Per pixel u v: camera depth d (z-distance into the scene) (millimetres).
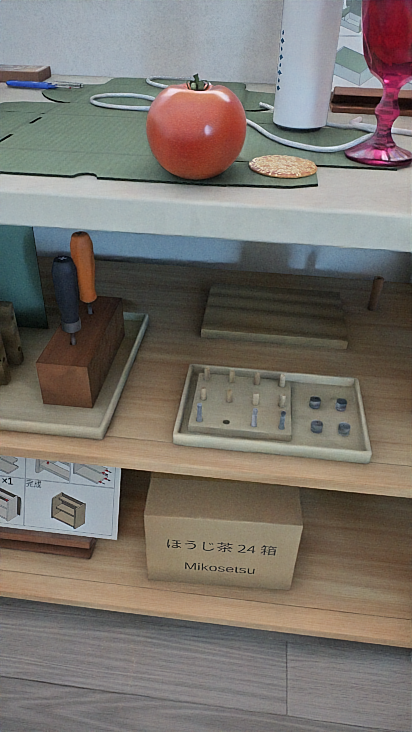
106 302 852
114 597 897
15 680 883
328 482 665
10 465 961
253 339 905
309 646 939
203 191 480
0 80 917
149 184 493
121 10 939
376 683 891
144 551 969
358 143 570
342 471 674
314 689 882
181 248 1183
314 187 496
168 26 945
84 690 873
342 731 833
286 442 707
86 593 901
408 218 448
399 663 918
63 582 916
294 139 628
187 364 851
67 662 907
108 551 968
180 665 908
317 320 937
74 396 744
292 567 876
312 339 892
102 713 846
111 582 919
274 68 963
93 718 840
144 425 735
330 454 683
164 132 452
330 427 732
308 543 990
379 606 894
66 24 961
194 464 679
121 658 915
